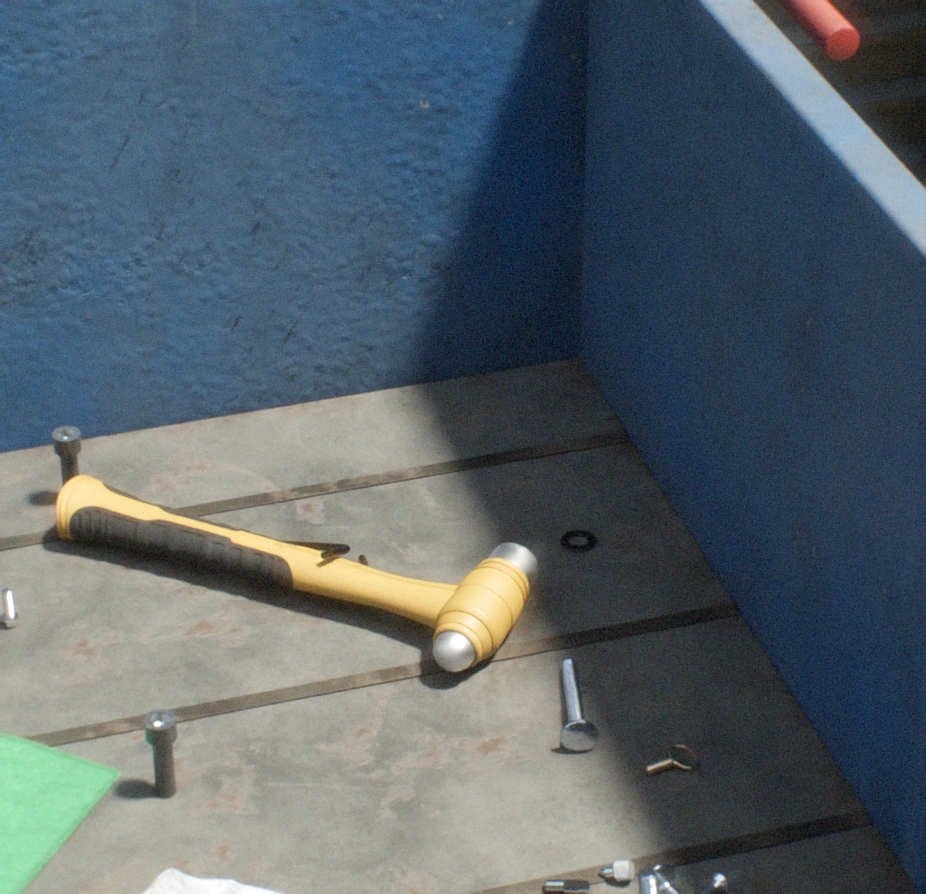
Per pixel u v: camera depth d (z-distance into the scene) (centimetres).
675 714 160.3
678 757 156.6
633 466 181.5
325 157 178.6
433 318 187.9
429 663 164.0
